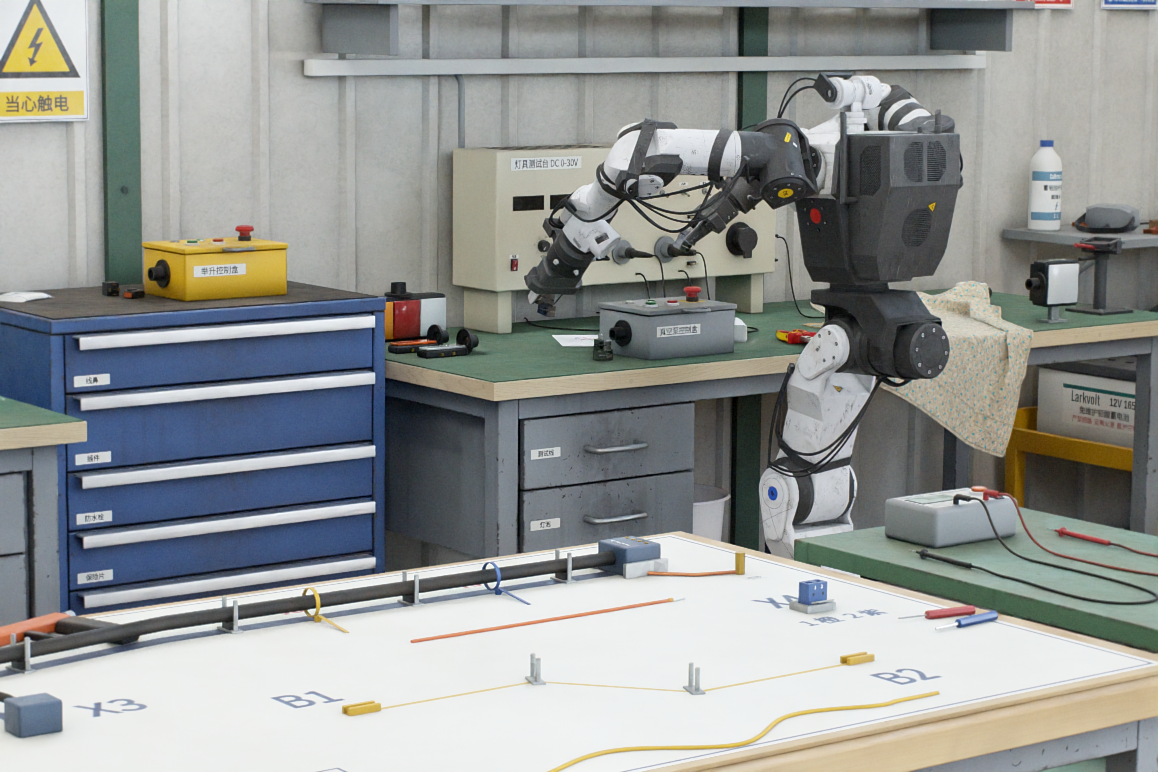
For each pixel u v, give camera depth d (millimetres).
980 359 6255
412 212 6270
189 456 5375
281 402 5488
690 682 3006
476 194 6195
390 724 2850
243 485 5458
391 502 5956
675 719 2880
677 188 6445
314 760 2713
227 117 5949
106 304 5411
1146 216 7766
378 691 2985
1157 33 7698
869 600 3460
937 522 3862
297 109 6053
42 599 4937
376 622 3313
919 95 7183
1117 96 7651
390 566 6350
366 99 6159
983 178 7349
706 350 5867
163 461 5343
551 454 5599
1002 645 3225
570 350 5931
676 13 6667
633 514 5749
